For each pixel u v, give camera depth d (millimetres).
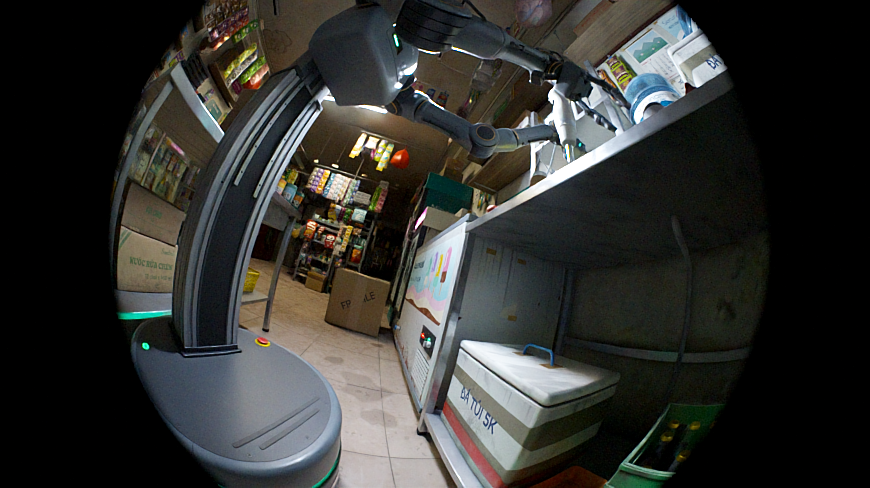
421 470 322
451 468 277
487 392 379
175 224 252
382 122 3093
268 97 256
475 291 722
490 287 742
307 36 1389
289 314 1340
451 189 2590
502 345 606
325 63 319
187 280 158
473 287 723
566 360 455
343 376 793
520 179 1603
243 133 236
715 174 94
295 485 69
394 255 8178
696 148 101
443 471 329
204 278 201
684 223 238
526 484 181
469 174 3099
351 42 270
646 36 300
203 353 162
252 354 296
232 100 1469
